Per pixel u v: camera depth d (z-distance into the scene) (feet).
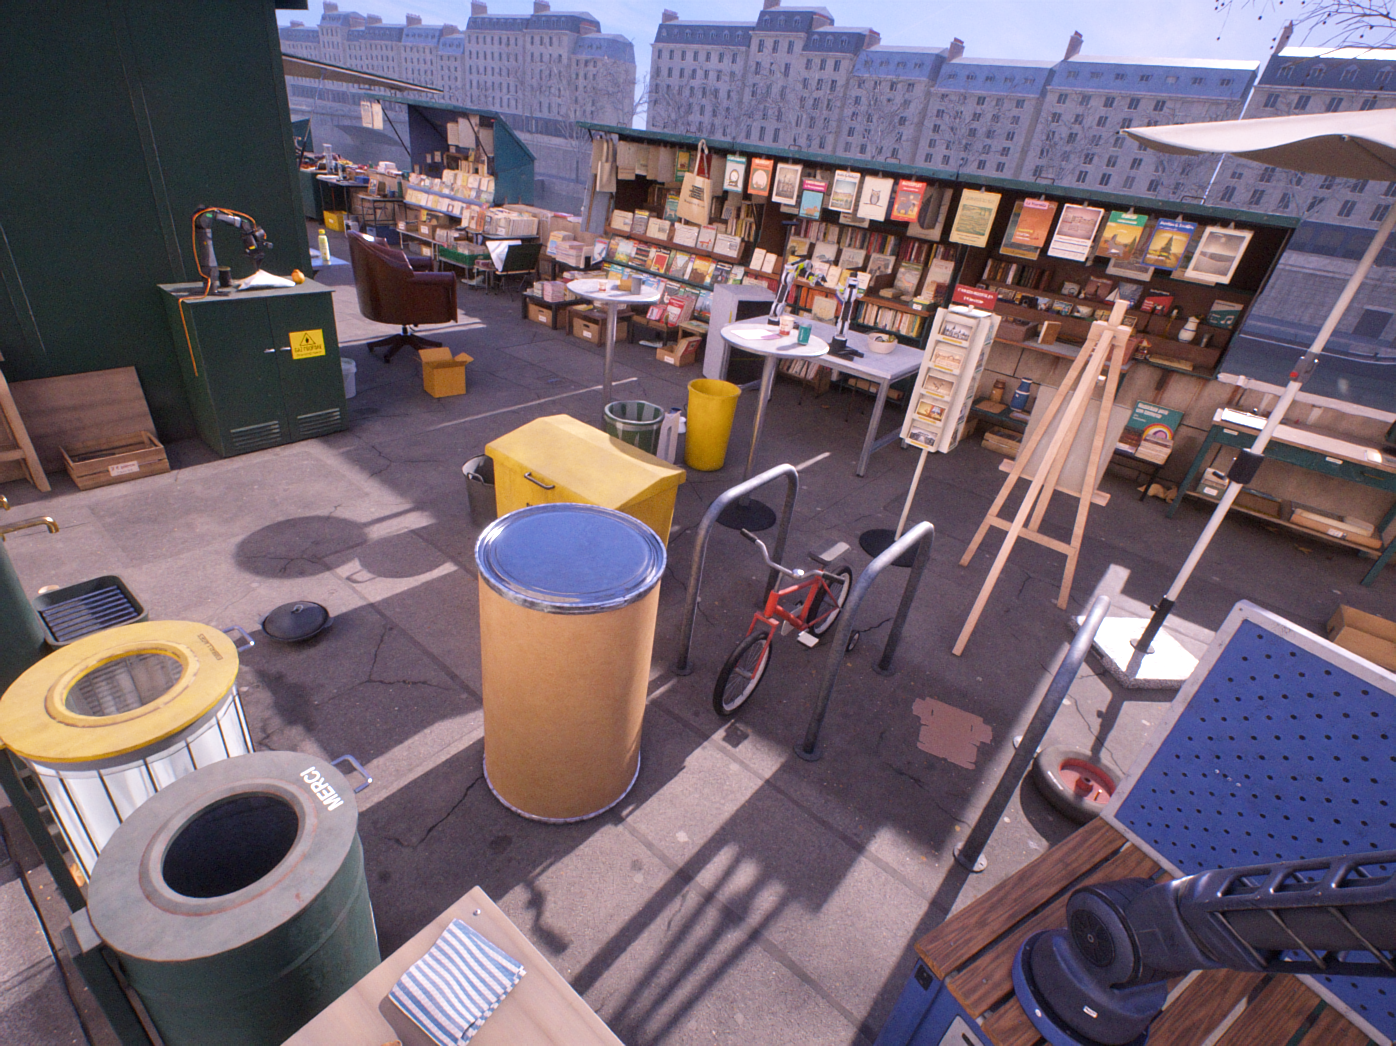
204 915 3.607
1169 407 17.309
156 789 4.719
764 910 6.982
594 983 6.219
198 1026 3.779
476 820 7.501
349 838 4.066
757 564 12.635
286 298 13.543
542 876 7.034
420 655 9.614
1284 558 15.250
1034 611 12.297
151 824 4.006
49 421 12.481
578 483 10.030
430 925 3.612
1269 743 4.014
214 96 12.577
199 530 11.624
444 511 13.037
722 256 23.251
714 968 6.444
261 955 3.655
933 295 20.677
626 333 24.559
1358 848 3.746
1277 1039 3.780
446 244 28.690
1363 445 14.746
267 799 4.618
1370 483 13.969
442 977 3.335
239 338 13.189
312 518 12.326
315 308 14.036
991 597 12.541
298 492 13.050
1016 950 4.050
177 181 12.659
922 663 10.681
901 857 7.684
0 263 11.315
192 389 13.798
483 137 29.140
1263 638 3.950
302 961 3.875
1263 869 2.827
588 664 6.496
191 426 14.455
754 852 7.536
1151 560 14.470
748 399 20.524
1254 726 4.063
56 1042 5.427
